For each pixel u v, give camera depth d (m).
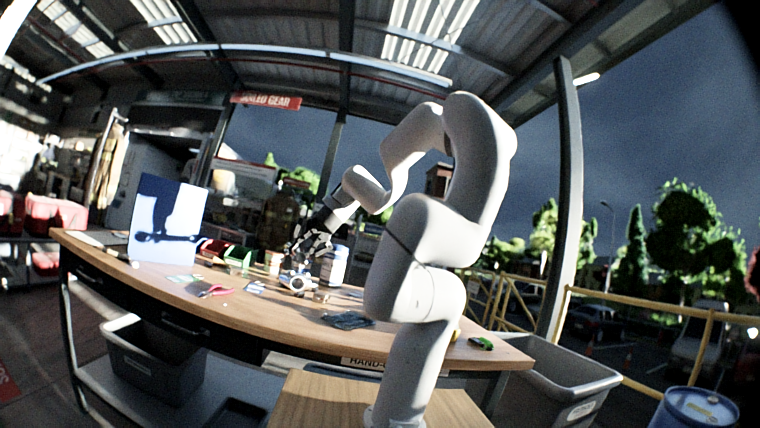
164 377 0.681
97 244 0.579
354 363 0.590
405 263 0.320
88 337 0.940
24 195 2.571
